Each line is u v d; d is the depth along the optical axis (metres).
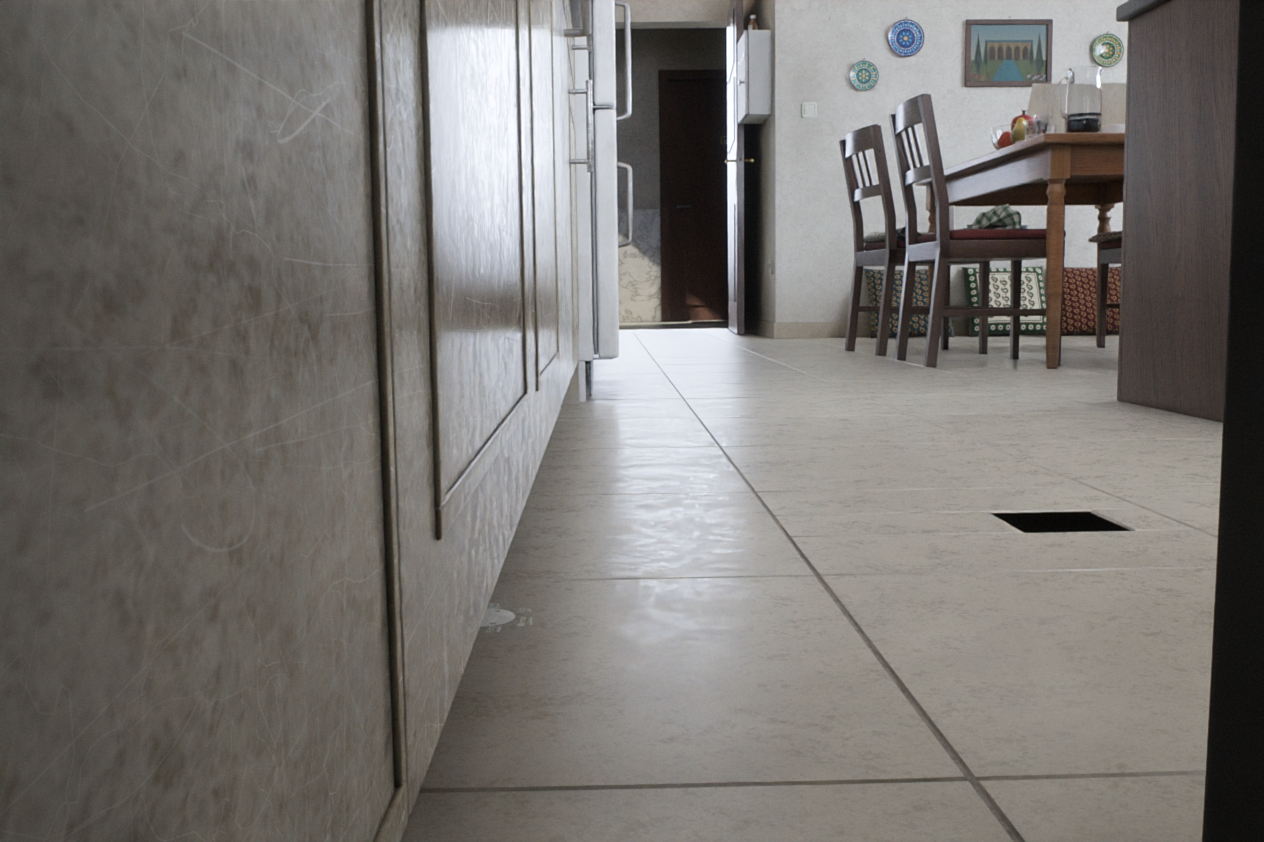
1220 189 2.180
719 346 5.528
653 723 0.702
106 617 0.132
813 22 6.185
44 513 0.118
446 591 0.414
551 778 0.624
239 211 0.184
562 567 1.107
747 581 1.044
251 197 0.190
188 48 0.162
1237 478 0.185
